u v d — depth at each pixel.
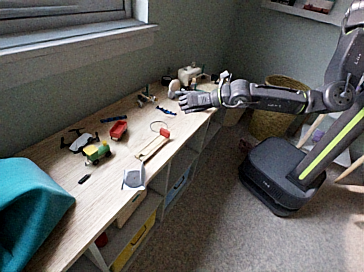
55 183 0.473
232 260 0.988
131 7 0.795
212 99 0.592
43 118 0.599
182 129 0.755
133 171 0.568
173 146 0.679
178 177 0.928
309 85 1.650
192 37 1.179
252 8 1.571
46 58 0.518
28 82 0.507
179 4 0.925
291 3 1.388
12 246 0.358
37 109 0.571
